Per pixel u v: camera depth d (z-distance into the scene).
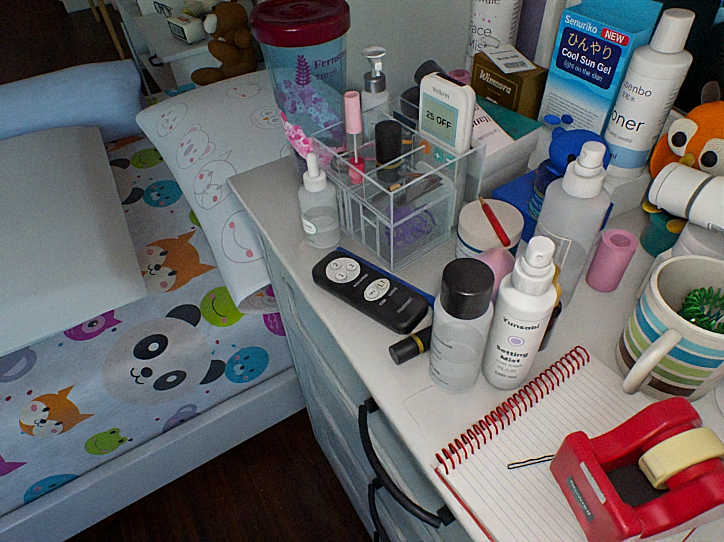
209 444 1.049
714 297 0.366
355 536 1.073
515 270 0.330
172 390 0.938
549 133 0.591
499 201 0.502
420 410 0.403
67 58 3.019
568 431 0.375
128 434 0.949
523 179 0.553
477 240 0.470
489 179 0.556
